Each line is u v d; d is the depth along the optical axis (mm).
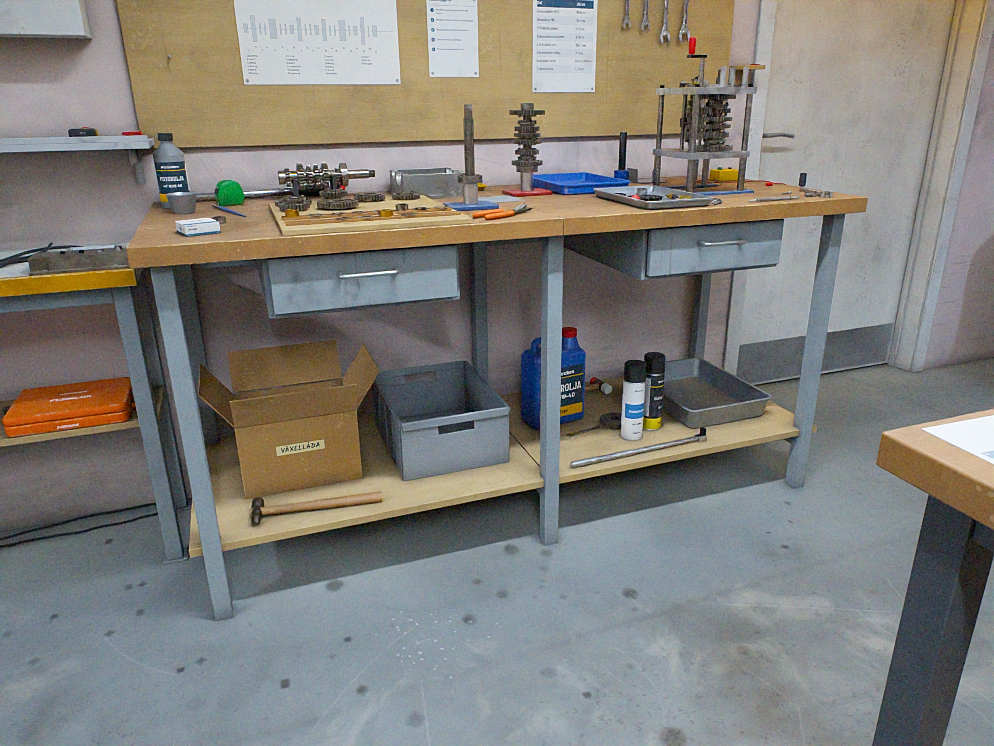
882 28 2716
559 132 2272
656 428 2219
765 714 1450
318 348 2097
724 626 1692
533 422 2223
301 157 2045
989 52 2797
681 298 2665
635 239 1832
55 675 1563
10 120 1781
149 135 1882
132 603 1784
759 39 2417
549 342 1793
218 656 1612
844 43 2679
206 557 1658
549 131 2260
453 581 1856
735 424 2258
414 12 2010
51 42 1759
